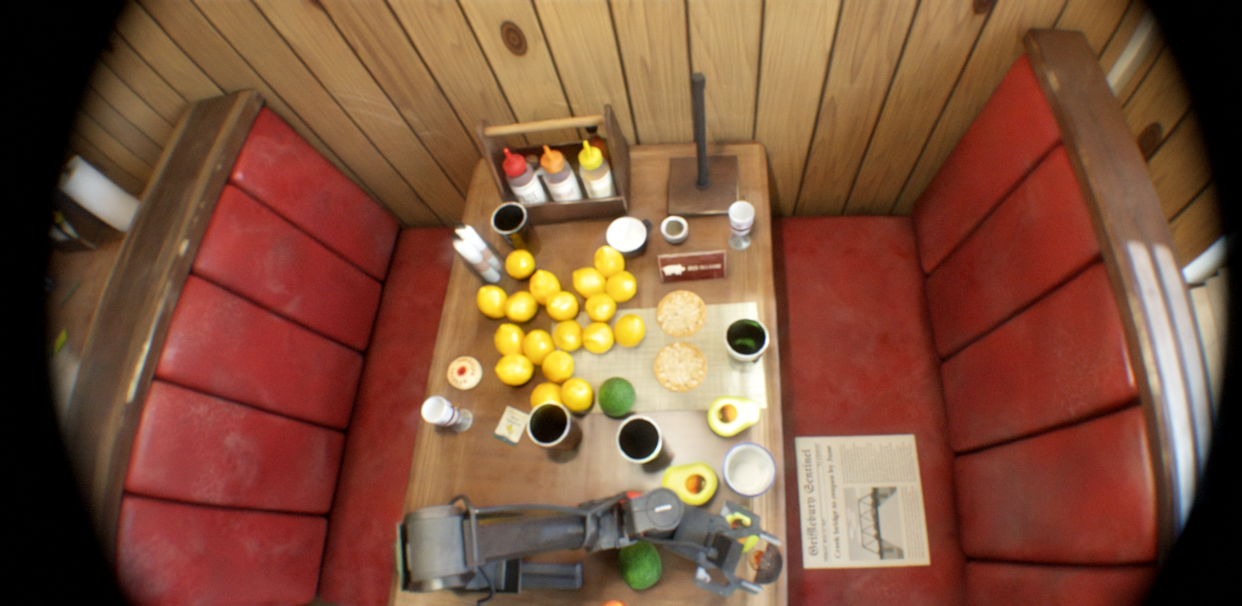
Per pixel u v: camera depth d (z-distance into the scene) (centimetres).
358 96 114.7
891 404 121.3
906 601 104.2
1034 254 85.7
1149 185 69.2
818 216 145.6
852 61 98.9
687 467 90.5
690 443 96.1
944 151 120.7
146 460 83.3
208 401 97.9
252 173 109.9
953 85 101.5
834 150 124.1
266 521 108.8
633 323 99.1
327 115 120.8
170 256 93.2
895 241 138.2
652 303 108.6
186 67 104.4
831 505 114.2
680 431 97.2
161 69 104.2
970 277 107.3
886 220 141.2
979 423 101.3
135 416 82.4
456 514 54.1
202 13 90.9
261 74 107.8
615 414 95.6
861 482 115.0
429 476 100.7
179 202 99.2
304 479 120.7
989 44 90.9
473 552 53.7
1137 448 60.4
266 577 106.5
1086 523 68.4
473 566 53.2
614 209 114.2
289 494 115.8
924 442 116.7
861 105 109.6
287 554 113.1
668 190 117.5
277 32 97.0
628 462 96.3
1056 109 79.0
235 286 106.0
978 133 103.7
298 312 122.6
